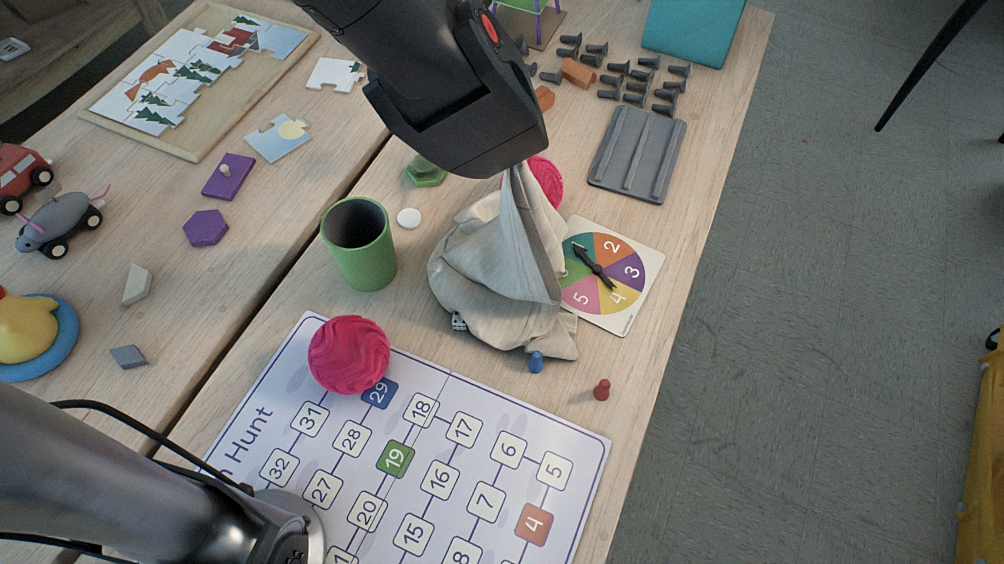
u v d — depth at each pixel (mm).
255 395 559
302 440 538
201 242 645
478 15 352
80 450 238
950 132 2062
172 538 316
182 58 804
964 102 2148
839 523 1360
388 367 577
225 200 684
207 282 626
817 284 1708
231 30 837
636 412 561
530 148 421
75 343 585
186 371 573
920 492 1399
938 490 1402
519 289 561
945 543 1340
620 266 645
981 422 1373
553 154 735
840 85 2173
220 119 748
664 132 750
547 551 494
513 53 393
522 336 590
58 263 634
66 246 635
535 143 416
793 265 1741
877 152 1996
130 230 659
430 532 499
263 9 877
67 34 1854
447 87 357
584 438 544
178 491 316
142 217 669
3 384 211
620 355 592
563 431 547
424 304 618
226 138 736
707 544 1334
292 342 589
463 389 566
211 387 565
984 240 1809
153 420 546
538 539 498
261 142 728
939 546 1336
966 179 1943
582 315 611
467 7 347
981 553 1128
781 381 1547
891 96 2152
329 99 776
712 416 1493
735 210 1845
